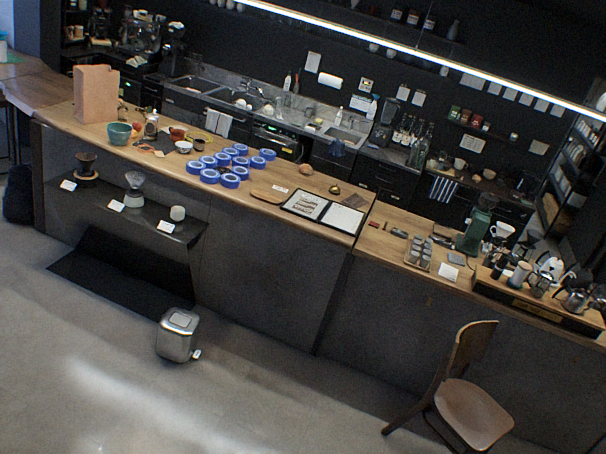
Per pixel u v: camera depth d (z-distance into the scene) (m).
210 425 2.454
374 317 2.823
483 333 2.412
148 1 4.813
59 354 2.587
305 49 4.515
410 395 2.972
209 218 2.866
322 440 2.539
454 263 2.736
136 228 2.739
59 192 2.809
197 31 4.789
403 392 2.981
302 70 4.617
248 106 4.446
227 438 2.413
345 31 2.432
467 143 4.390
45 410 2.278
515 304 2.478
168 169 2.777
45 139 3.034
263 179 2.967
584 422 2.659
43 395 2.345
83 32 5.045
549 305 2.427
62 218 3.081
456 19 3.965
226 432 2.442
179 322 2.693
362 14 4.009
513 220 4.133
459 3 3.901
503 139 4.088
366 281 2.729
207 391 2.635
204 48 4.847
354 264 2.705
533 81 3.974
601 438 2.666
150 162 2.798
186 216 2.885
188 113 4.570
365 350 2.958
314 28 4.398
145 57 4.541
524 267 2.420
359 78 4.470
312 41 4.459
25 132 4.444
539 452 2.793
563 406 2.659
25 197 3.412
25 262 3.140
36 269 3.111
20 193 3.413
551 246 5.504
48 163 3.119
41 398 2.327
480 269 2.577
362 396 2.875
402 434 2.695
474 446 2.179
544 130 4.117
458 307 2.604
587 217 4.969
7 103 3.637
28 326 2.693
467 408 2.392
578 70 3.813
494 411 2.405
